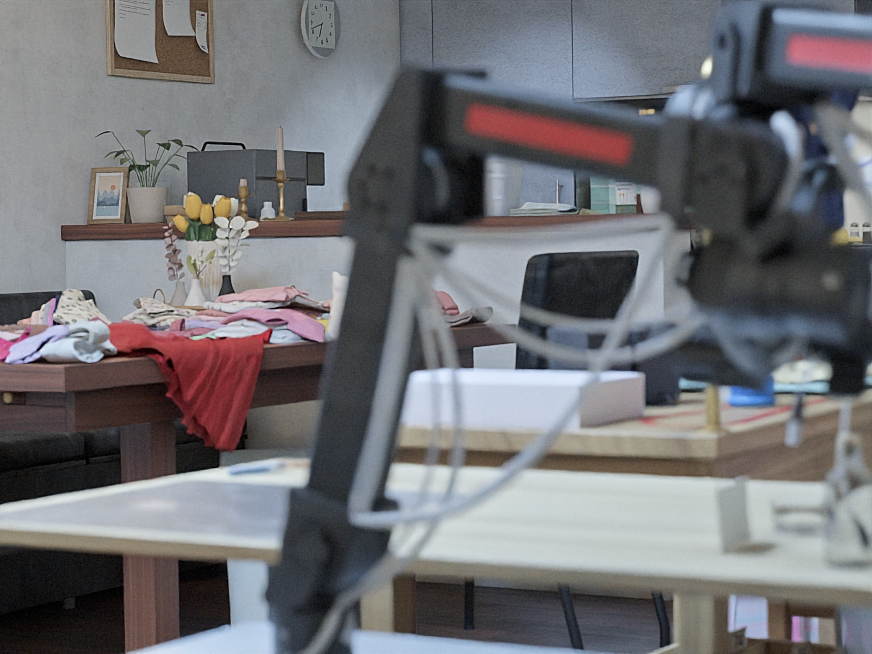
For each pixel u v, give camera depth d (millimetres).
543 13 8157
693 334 1521
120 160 6639
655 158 1420
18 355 4087
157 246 6589
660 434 2384
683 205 1403
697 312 1428
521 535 1887
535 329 4761
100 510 2099
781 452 2571
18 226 6583
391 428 1562
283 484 2293
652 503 2093
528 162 1468
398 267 1520
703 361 1516
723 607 2398
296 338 4734
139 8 7060
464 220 1566
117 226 6637
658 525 1937
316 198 7985
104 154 6932
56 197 6733
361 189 1516
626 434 2404
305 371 4814
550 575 1729
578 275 4863
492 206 6069
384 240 1511
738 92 1548
